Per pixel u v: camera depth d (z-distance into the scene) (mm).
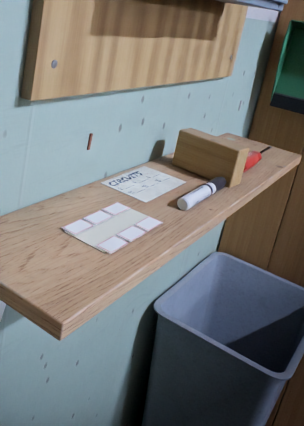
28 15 503
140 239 551
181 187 728
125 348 1014
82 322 419
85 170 679
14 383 698
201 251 1238
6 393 689
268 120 1212
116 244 526
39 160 590
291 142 1184
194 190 676
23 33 505
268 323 1230
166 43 722
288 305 1197
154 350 1050
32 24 504
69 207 604
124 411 1138
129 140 756
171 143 886
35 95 522
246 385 918
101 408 1010
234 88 1071
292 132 1179
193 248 1177
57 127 599
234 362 925
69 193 646
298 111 1115
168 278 1097
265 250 1257
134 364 1091
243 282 1264
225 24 880
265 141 1223
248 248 1285
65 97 594
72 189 667
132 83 677
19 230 530
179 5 719
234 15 902
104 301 442
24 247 497
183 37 761
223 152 755
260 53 1146
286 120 1185
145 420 1101
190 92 887
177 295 1105
